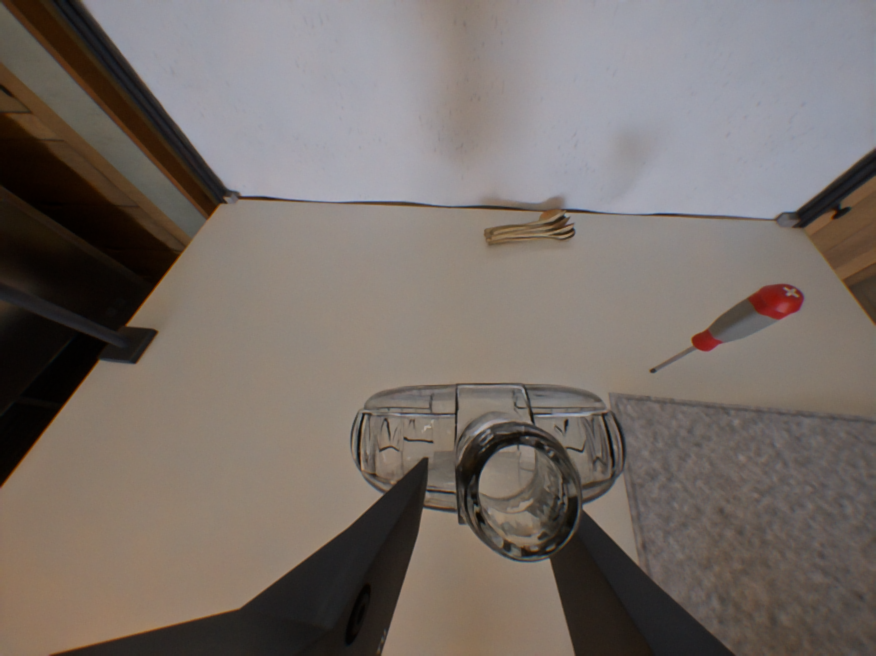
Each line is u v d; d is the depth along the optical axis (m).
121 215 1.129
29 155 0.930
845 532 0.306
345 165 0.565
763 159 0.469
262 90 0.463
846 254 0.898
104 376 0.445
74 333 0.964
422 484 0.089
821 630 0.271
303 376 0.430
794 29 0.341
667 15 0.346
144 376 0.442
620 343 0.434
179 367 0.447
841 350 0.413
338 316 0.482
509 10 0.358
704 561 0.300
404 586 0.303
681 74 0.386
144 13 0.404
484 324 0.461
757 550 0.302
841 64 0.363
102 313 1.029
